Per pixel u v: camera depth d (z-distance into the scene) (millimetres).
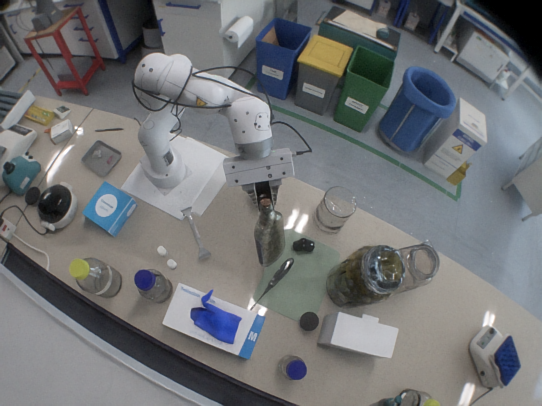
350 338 769
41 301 301
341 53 1750
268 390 879
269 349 910
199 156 1066
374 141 2136
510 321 916
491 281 1869
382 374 886
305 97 2063
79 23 1827
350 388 877
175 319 845
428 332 916
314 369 894
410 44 2537
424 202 2016
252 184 642
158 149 835
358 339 768
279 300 942
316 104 2082
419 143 1983
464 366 881
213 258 977
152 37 2050
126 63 2363
